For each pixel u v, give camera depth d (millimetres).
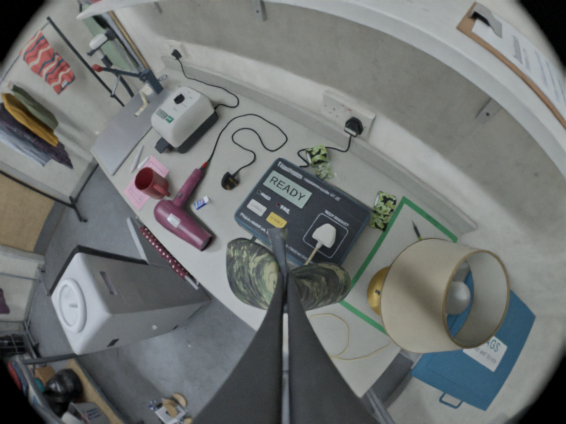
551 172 209
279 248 130
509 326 465
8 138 670
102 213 1780
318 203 557
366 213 537
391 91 408
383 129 528
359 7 109
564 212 214
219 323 1422
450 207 536
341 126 638
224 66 716
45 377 1104
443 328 210
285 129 735
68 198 1808
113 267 783
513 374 412
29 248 1511
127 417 1181
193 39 644
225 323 1419
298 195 565
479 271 300
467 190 460
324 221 543
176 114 637
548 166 210
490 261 245
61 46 884
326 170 669
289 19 388
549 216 262
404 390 1062
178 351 1378
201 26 553
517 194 324
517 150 261
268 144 724
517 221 368
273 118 753
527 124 82
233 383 52
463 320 516
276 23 417
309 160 678
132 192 733
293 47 466
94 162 1944
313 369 58
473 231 551
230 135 751
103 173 1919
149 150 781
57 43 829
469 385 434
